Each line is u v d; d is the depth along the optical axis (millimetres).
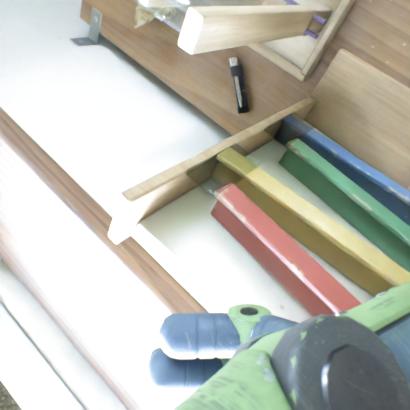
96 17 610
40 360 462
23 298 490
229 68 495
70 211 336
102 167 422
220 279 227
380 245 306
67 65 553
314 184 330
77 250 357
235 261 242
